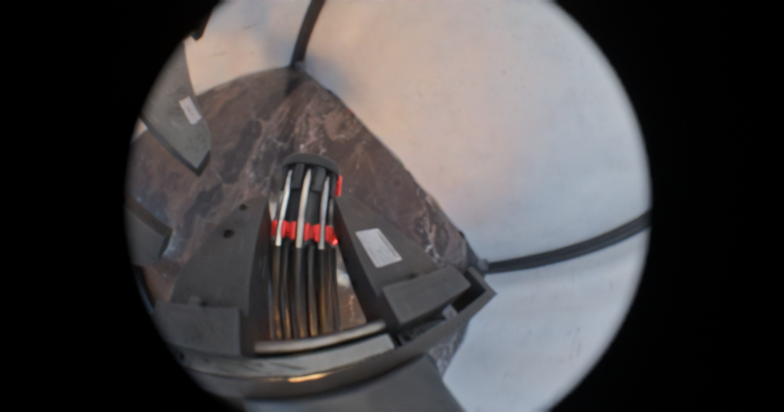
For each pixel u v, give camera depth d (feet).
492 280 1.812
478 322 1.426
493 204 1.453
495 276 1.830
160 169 0.403
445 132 1.313
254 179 0.922
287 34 0.978
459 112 1.135
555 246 1.202
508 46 0.570
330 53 1.250
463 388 0.796
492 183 1.345
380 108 1.486
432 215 1.762
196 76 0.502
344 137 1.493
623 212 0.435
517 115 0.861
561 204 0.981
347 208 0.302
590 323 0.372
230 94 0.907
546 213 1.130
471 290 0.217
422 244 1.539
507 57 0.635
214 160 0.754
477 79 0.881
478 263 1.929
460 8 0.518
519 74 0.662
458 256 1.774
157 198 0.371
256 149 0.983
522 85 0.697
